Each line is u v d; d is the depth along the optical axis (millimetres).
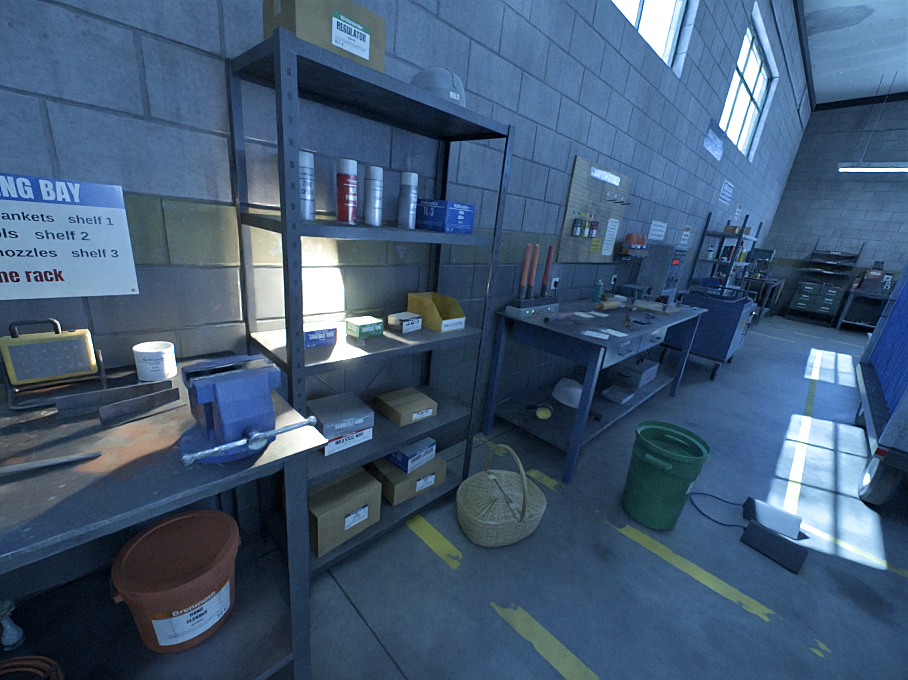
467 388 2454
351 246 1576
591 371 2049
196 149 1127
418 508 1794
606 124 2690
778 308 9702
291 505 929
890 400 2459
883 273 8113
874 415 2471
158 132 1058
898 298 3496
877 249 8370
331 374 1692
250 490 1581
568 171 2531
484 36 1734
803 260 9236
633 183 3279
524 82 1999
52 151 935
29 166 914
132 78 992
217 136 1154
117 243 1062
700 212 4933
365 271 1658
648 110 3078
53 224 966
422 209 1564
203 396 693
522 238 2391
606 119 2672
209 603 1067
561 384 2928
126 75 983
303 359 1139
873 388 2939
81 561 1231
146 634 1029
